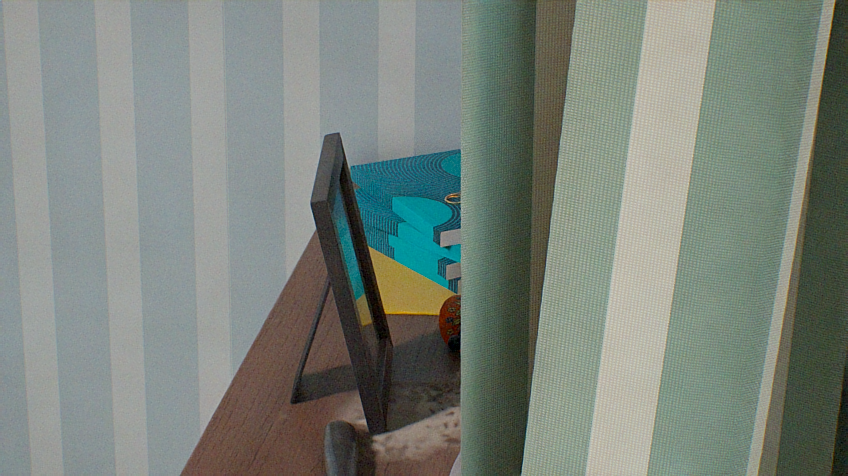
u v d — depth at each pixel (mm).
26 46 2436
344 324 1766
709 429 1163
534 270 1233
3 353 2586
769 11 1072
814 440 1252
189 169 2461
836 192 1193
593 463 1187
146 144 2458
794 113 1093
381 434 1804
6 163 2493
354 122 2410
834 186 1193
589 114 1120
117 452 2612
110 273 2525
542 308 1167
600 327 1158
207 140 2445
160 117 2443
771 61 1081
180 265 2507
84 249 2519
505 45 1169
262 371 1915
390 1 2352
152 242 2502
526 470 1204
